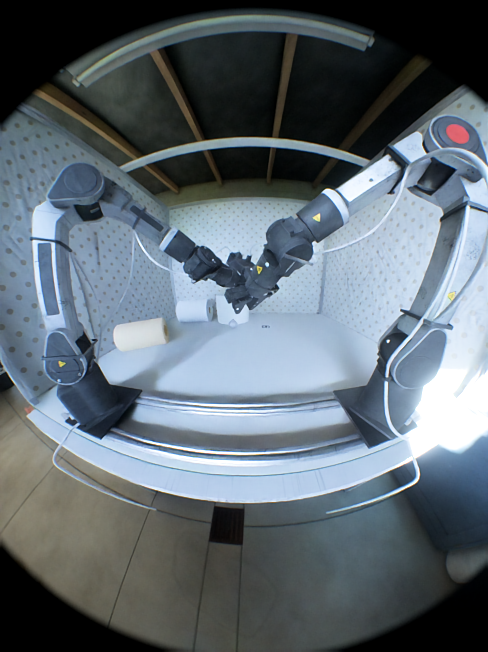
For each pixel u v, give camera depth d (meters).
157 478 0.117
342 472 0.126
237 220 0.796
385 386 0.144
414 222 0.250
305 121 0.396
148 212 0.160
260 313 1.067
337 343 0.523
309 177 1.051
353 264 0.618
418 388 0.112
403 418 0.127
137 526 0.275
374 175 0.082
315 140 0.546
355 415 0.186
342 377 0.321
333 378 0.321
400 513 0.265
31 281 0.142
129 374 0.323
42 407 0.139
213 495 0.111
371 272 0.503
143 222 0.161
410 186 0.085
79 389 0.133
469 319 0.153
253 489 0.120
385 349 0.166
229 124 0.446
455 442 0.224
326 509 0.414
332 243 0.780
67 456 0.427
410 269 0.314
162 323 0.494
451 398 0.170
